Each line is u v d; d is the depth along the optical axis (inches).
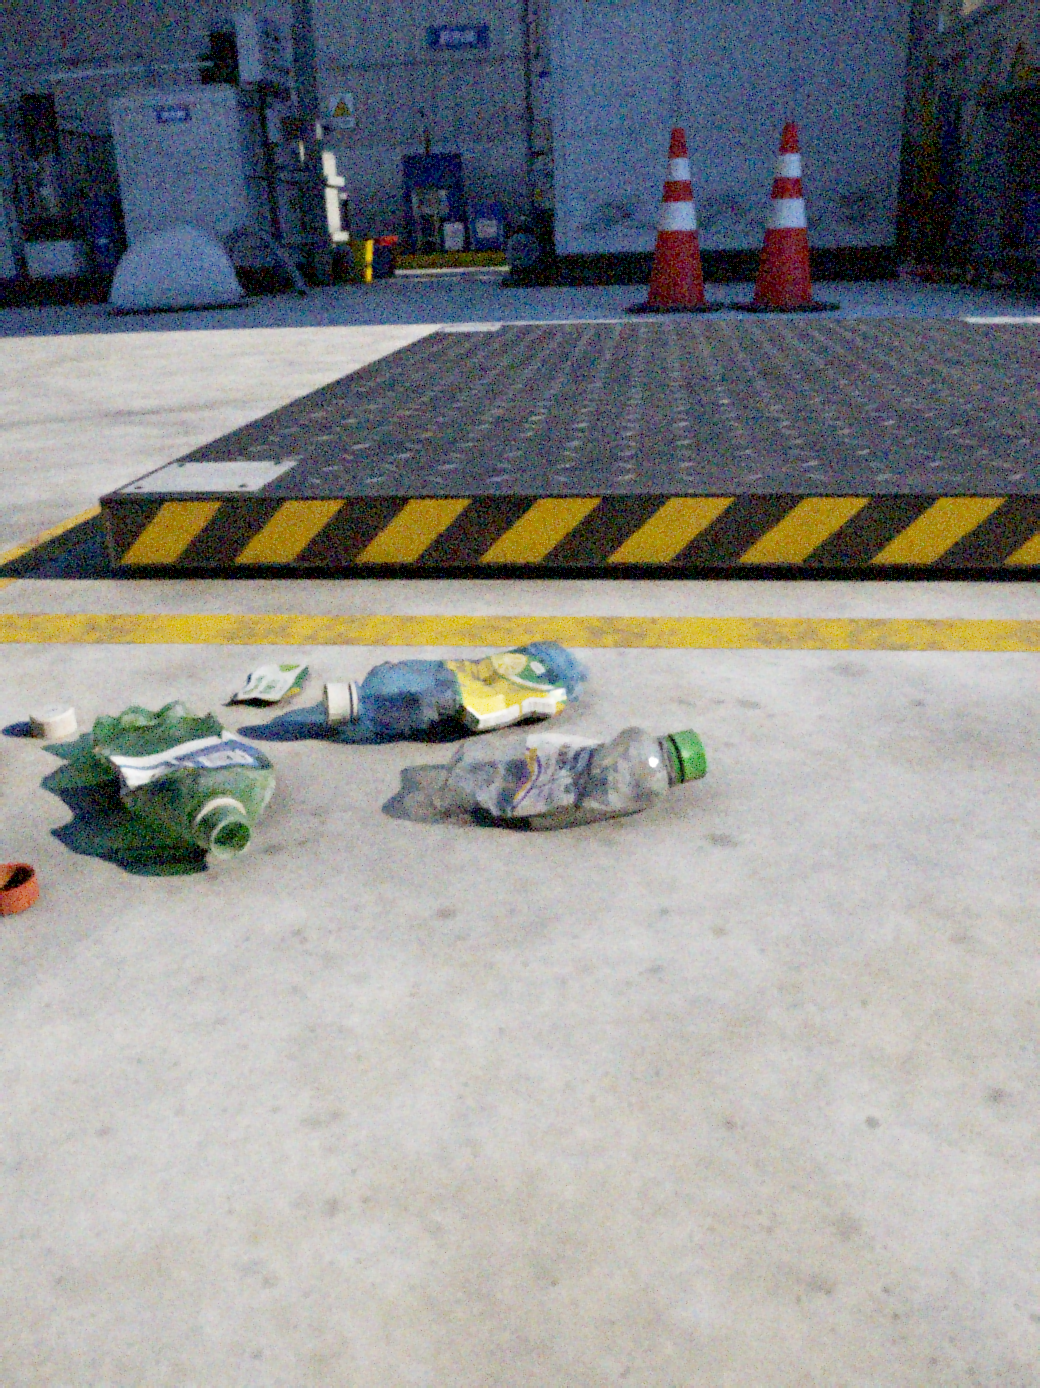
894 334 96.89
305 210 306.97
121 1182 16.69
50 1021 20.25
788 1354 13.75
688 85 239.69
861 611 39.85
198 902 23.81
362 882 24.37
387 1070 18.85
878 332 98.87
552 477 45.61
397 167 436.79
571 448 51.36
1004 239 206.17
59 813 27.71
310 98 285.48
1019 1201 15.78
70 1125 17.81
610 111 243.44
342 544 44.79
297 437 56.72
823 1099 17.86
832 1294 14.53
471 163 433.27
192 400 97.75
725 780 28.23
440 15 414.70
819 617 39.39
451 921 22.89
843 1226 15.54
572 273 258.07
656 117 242.87
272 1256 15.39
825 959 21.27
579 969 21.27
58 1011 20.52
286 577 46.10
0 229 267.94
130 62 432.63
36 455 75.30
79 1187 16.60
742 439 52.19
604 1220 15.81
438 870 24.73
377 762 29.83
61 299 273.40
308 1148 17.26
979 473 44.08
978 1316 14.10
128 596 44.44
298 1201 16.29
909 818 26.12
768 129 241.25
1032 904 22.67
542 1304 14.57
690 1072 18.57
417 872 24.68
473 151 431.50
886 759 28.99
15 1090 18.58
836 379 70.65
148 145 257.06
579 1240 15.51
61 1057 19.34
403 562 44.82
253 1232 15.78
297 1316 14.49
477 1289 14.81
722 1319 14.26
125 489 46.10
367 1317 14.46
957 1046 18.87
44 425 87.86
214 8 421.93
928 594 41.39
